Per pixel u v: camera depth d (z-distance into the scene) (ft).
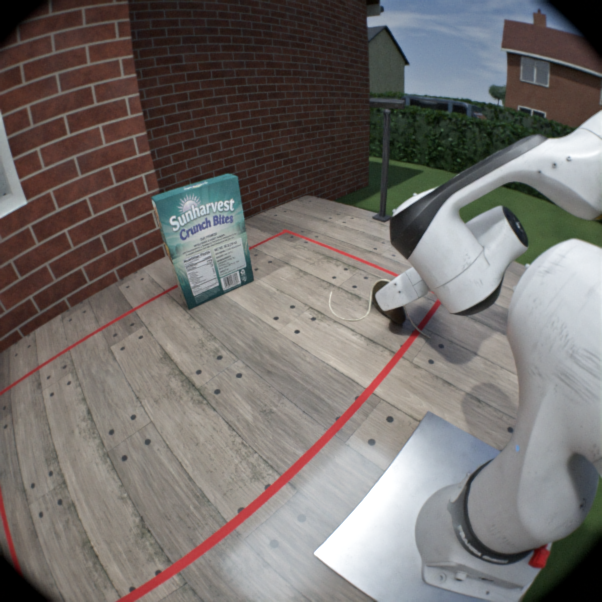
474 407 1.471
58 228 2.487
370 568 0.860
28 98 1.624
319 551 0.948
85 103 2.122
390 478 1.194
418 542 0.904
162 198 1.826
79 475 1.213
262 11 5.577
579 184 0.668
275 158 8.475
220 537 1.035
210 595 0.799
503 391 1.517
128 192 2.979
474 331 1.963
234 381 1.793
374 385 1.696
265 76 6.815
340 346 1.977
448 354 1.823
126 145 2.706
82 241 2.768
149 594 0.758
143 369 1.889
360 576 0.836
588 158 0.610
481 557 0.578
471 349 1.830
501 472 0.562
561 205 0.808
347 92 9.467
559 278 0.400
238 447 1.429
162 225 1.914
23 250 2.239
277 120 7.863
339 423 1.514
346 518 1.063
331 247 3.097
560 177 0.714
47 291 2.610
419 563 0.838
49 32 1.380
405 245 1.156
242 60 6.079
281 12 5.951
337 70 8.590
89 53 1.844
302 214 3.908
